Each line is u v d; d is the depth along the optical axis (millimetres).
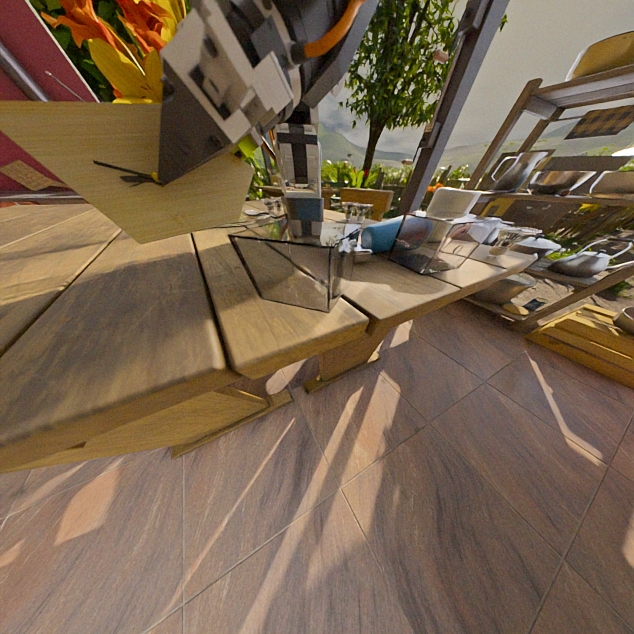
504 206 1143
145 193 137
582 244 2872
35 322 132
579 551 449
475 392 786
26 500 498
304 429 654
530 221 1138
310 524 474
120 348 114
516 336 1083
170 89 92
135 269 210
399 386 801
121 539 448
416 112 4816
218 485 531
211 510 490
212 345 119
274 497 513
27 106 97
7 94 1331
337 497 516
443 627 368
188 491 519
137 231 145
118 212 134
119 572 411
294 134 255
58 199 1377
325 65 132
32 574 406
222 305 159
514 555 442
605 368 860
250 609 379
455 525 479
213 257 254
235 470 559
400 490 531
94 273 199
